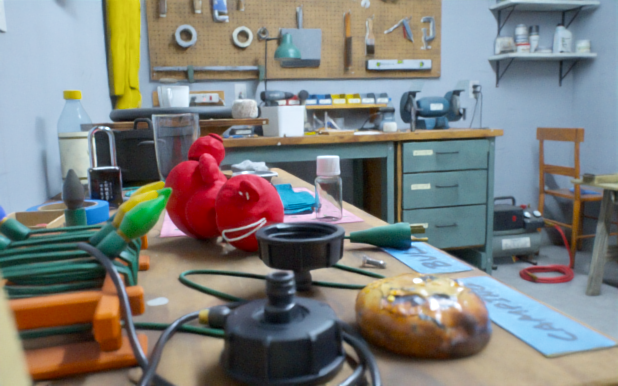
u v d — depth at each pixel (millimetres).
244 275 461
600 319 2432
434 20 3295
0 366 119
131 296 315
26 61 885
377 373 262
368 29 3201
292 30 3037
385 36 3234
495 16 3419
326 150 2648
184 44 2904
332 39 3158
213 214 546
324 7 3118
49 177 987
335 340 287
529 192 3675
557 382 269
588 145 3527
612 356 295
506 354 301
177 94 1484
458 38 3379
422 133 2723
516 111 3557
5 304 128
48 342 336
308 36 3070
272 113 2653
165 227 676
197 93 3029
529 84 3551
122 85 1891
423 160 2755
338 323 287
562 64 3585
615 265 3255
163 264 509
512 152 3596
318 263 391
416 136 2717
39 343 335
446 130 2860
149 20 2898
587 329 329
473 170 2843
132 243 426
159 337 322
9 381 122
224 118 1513
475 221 2883
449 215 2839
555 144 3669
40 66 973
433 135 2740
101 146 1071
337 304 389
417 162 2749
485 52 3439
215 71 3021
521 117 3573
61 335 346
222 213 512
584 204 3550
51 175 1003
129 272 338
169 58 2951
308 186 1042
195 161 582
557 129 3237
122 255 372
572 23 3562
